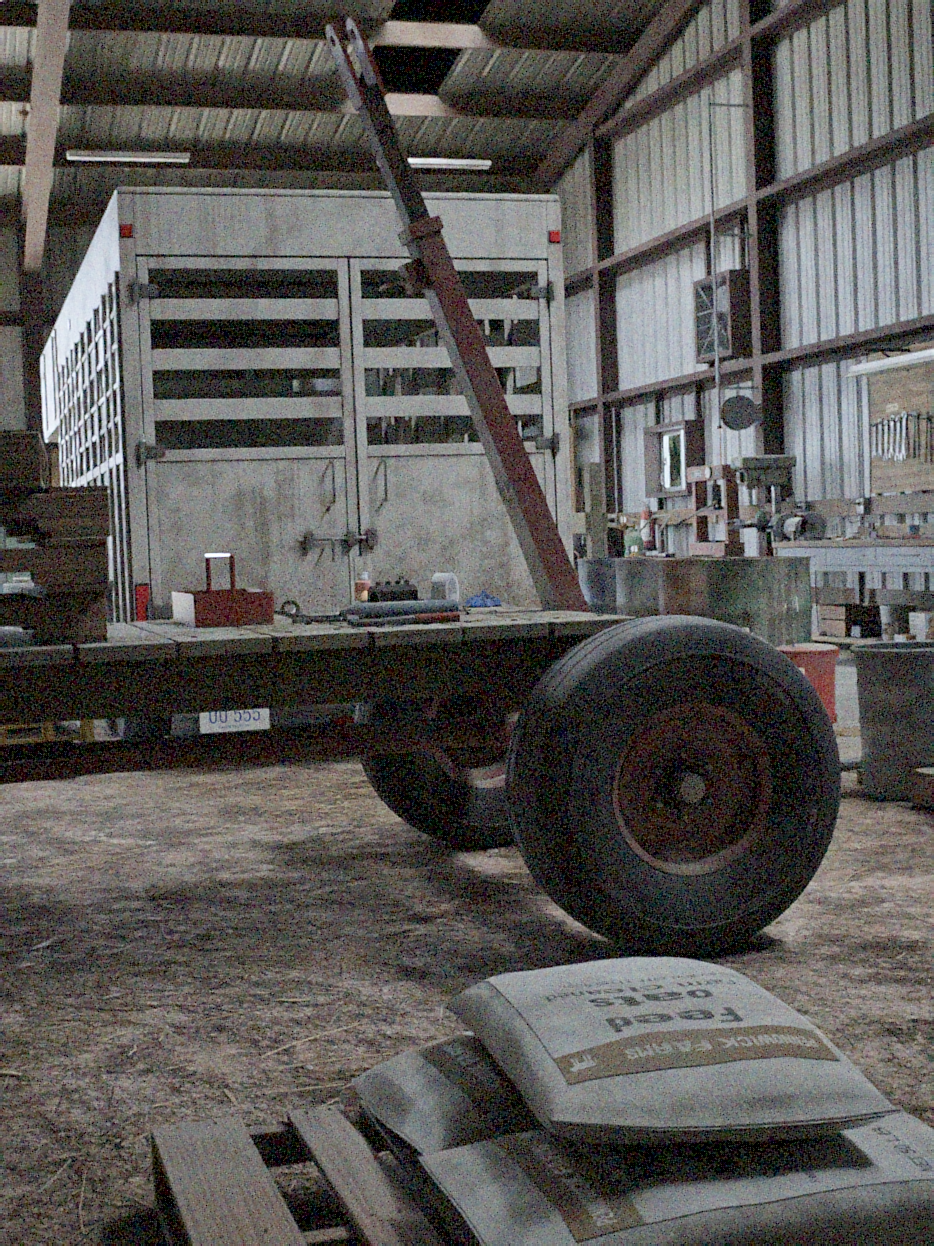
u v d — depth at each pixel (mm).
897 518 12902
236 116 18018
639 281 17409
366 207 7637
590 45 16805
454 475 7817
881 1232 1965
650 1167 2038
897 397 12399
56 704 3958
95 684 3982
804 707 4044
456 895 4843
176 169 18600
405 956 4151
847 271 13409
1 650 3848
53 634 3975
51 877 5331
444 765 5508
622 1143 2024
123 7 15495
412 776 5434
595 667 3913
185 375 11641
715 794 4112
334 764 7808
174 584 7470
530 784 3913
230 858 5551
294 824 6183
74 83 16847
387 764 5420
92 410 8882
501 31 16537
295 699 4120
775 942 4146
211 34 15662
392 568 7750
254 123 18251
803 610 9108
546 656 4300
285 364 7574
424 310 7747
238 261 7486
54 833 6172
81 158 16894
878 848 5294
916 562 10936
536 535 4764
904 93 12470
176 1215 2529
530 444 7908
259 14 15855
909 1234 1978
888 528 12572
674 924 3967
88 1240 2490
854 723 8633
